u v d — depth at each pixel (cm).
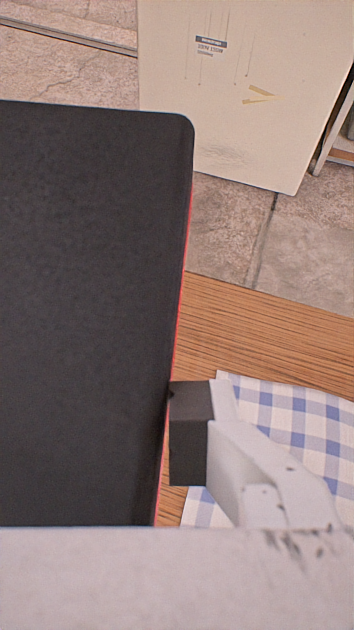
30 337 9.4
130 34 192.8
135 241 10.2
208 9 103.3
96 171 10.8
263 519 6.1
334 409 44.5
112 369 9.0
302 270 136.4
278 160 134.3
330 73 107.0
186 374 45.9
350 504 40.3
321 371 46.5
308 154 129.0
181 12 105.8
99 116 11.4
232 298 50.5
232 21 103.9
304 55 105.3
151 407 8.6
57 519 8.0
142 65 121.2
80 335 9.3
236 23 104.0
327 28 98.8
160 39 113.2
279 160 134.1
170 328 9.6
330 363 47.0
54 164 10.9
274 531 5.2
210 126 131.4
